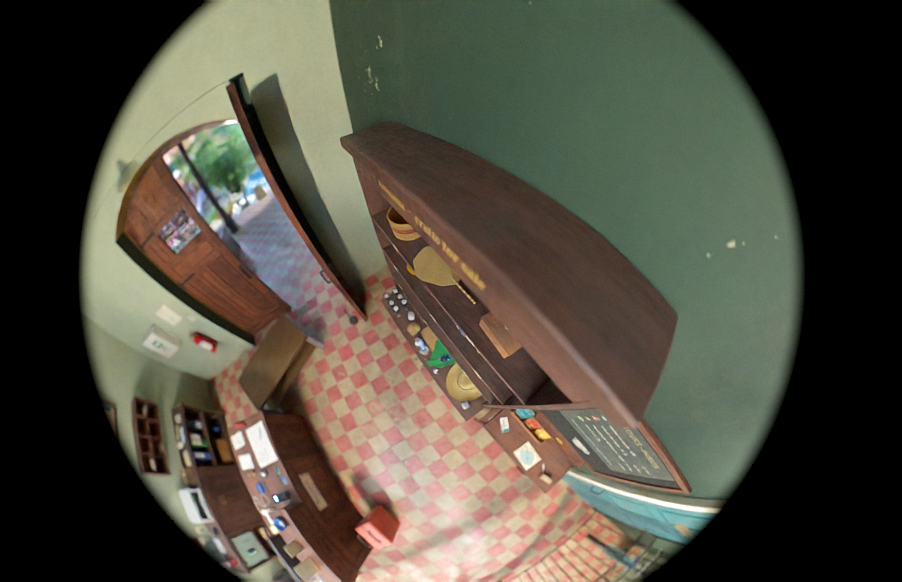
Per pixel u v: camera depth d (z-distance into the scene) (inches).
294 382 83.43
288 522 21.24
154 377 29.90
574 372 10.24
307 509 30.98
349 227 89.43
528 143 16.58
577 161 13.61
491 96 16.08
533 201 17.29
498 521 47.36
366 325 103.28
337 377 87.18
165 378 37.83
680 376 10.64
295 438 57.39
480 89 16.39
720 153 3.31
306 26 22.04
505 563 30.75
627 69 5.50
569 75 9.15
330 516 36.08
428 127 27.34
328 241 86.81
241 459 35.37
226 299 70.41
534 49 9.38
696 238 7.36
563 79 9.76
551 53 8.72
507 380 26.72
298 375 85.80
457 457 67.68
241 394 74.04
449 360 63.68
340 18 21.63
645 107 6.36
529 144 16.56
